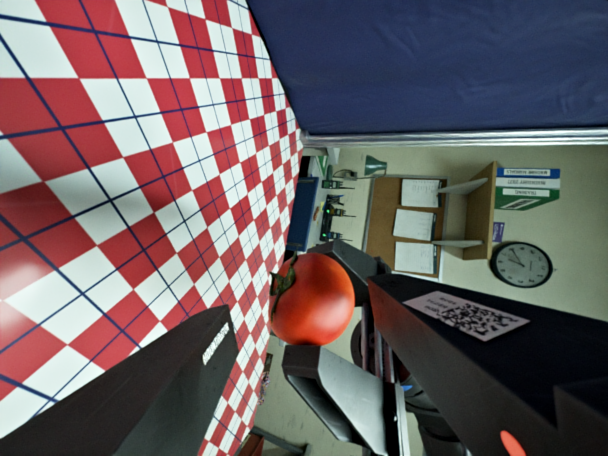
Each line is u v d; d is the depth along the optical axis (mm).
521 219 1404
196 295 333
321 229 1594
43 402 179
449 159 1594
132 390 51
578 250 1296
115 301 222
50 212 168
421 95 490
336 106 564
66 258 181
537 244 1359
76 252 187
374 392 122
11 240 152
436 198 1567
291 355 109
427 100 497
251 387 573
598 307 1231
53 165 167
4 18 138
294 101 581
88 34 176
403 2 330
